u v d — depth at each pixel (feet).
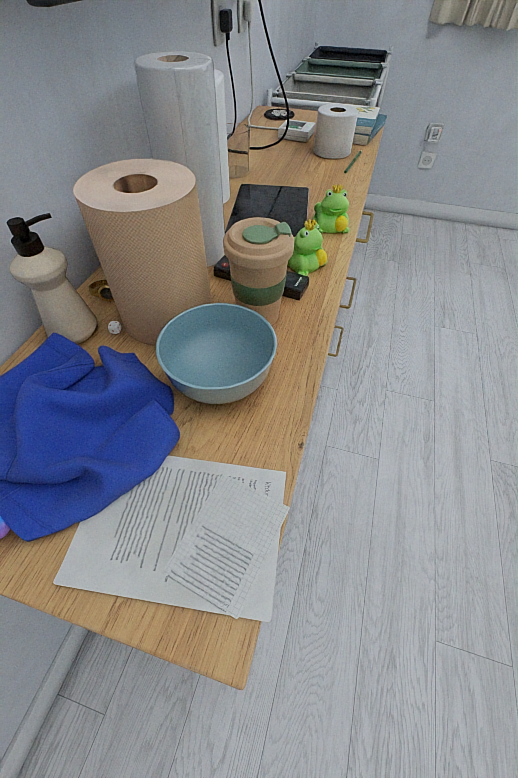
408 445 4.312
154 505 1.271
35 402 1.325
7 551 1.178
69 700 2.880
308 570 3.470
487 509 3.842
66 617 1.067
